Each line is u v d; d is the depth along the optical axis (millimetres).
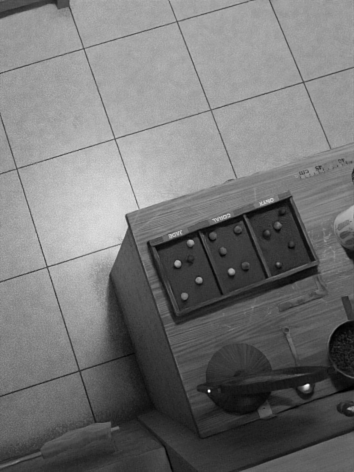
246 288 1207
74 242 2116
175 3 2277
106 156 2171
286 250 1241
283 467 812
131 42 2249
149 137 2183
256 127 2190
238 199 1268
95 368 2040
